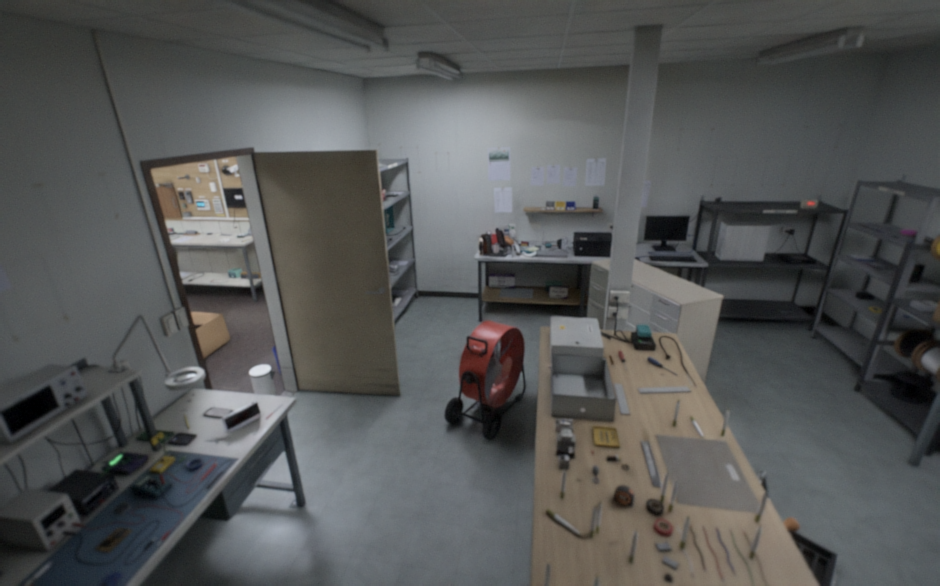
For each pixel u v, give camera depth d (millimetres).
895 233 3812
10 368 1821
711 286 5305
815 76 4366
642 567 1483
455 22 2182
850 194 4670
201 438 2274
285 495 2908
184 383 1891
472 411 3670
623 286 3005
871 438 3239
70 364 2055
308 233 3432
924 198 3346
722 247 4763
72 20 1903
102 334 2199
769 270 5118
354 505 2817
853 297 4232
